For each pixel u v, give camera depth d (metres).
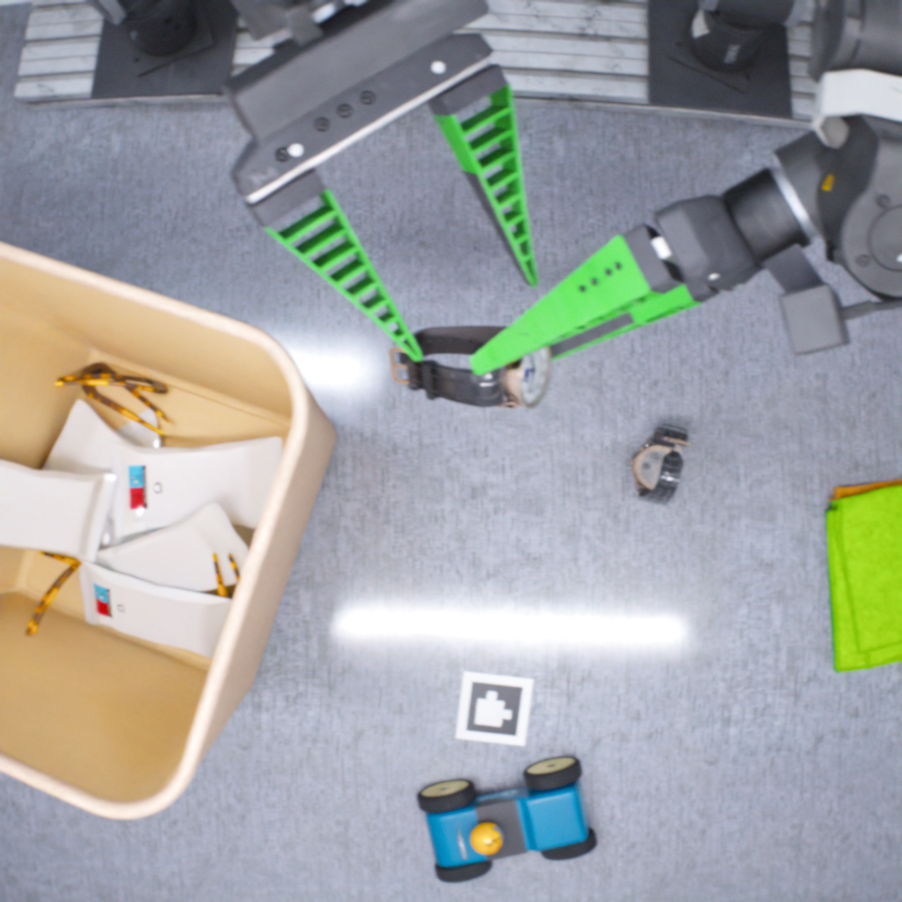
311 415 0.605
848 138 0.435
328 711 0.879
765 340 0.900
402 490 0.891
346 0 0.875
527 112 0.911
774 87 0.866
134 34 0.813
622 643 0.884
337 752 0.877
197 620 0.838
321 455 0.762
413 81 0.483
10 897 0.866
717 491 0.892
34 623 0.773
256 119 0.410
